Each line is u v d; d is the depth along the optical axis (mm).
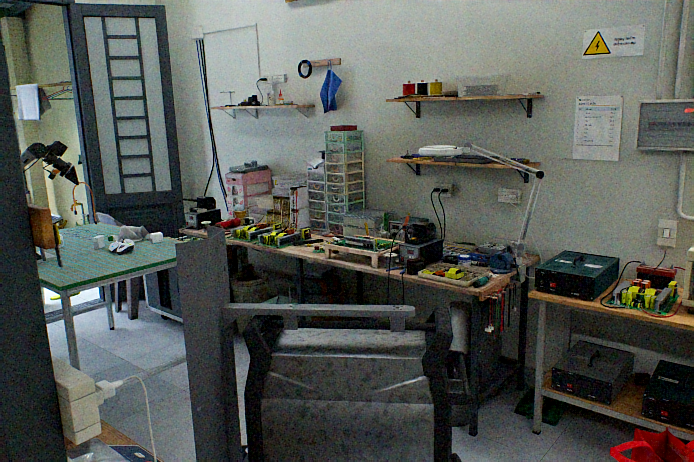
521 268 2695
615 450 1976
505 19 2803
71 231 3618
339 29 3472
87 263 2854
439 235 3288
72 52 4197
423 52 3130
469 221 3145
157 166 4486
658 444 2117
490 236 3079
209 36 4270
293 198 3587
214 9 4176
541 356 2554
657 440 2110
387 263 2751
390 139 3383
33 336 626
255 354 1740
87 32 4154
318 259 2951
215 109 4388
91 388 655
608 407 2400
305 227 3618
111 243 3090
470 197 3113
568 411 2829
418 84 3072
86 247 3187
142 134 4405
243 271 3902
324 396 1726
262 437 1779
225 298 1873
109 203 4415
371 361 1709
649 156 2506
